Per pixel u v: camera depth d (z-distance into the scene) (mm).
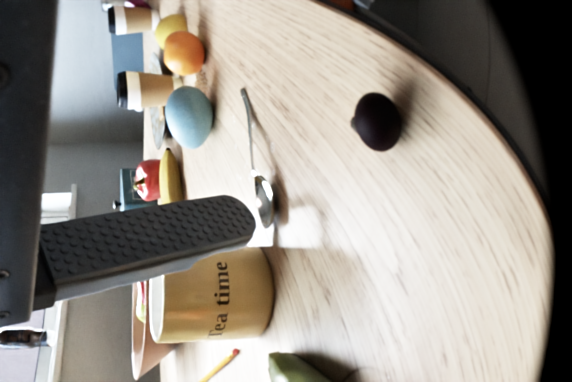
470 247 50
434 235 73
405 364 86
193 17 389
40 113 55
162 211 140
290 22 164
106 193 1582
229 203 144
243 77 272
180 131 389
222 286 252
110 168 1710
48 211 1716
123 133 1839
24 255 85
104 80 1645
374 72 97
